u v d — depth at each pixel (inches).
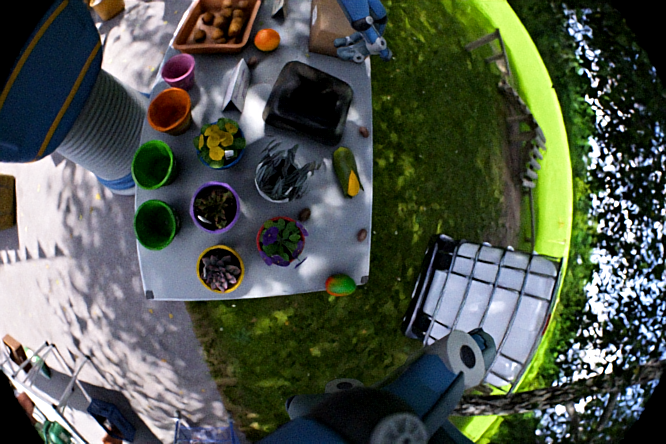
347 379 4.45
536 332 29.70
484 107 86.02
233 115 17.24
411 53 60.05
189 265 16.98
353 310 58.74
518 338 31.94
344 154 20.28
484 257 48.75
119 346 29.47
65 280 20.94
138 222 12.29
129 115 17.59
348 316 58.24
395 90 57.81
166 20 24.43
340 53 13.82
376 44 10.78
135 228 11.85
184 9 25.73
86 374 20.03
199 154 13.70
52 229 18.21
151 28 23.00
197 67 14.48
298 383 53.65
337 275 22.03
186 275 16.88
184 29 11.21
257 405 48.26
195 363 40.11
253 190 19.09
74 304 22.25
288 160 16.40
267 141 19.07
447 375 2.21
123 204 30.72
